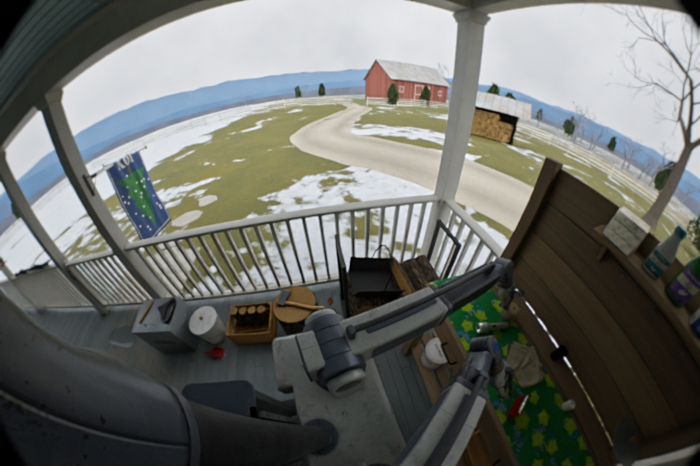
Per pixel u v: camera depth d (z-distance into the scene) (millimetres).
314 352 367
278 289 1883
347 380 331
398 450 327
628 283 341
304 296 1488
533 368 576
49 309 1186
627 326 325
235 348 1497
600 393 364
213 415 74
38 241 663
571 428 353
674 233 162
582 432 321
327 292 1992
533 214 728
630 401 226
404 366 1425
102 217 938
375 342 392
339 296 1950
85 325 1273
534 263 784
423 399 1214
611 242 350
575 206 545
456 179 1483
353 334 379
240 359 1427
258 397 275
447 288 476
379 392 441
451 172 1432
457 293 509
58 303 1195
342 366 341
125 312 1572
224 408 235
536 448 352
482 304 860
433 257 2038
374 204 1516
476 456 719
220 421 74
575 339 543
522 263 860
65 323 1164
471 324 788
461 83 1027
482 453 725
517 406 461
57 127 415
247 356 1455
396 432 362
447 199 1584
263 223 1389
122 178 1175
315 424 373
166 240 1246
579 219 535
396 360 1467
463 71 970
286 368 486
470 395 302
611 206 395
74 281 1090
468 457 673
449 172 1429
